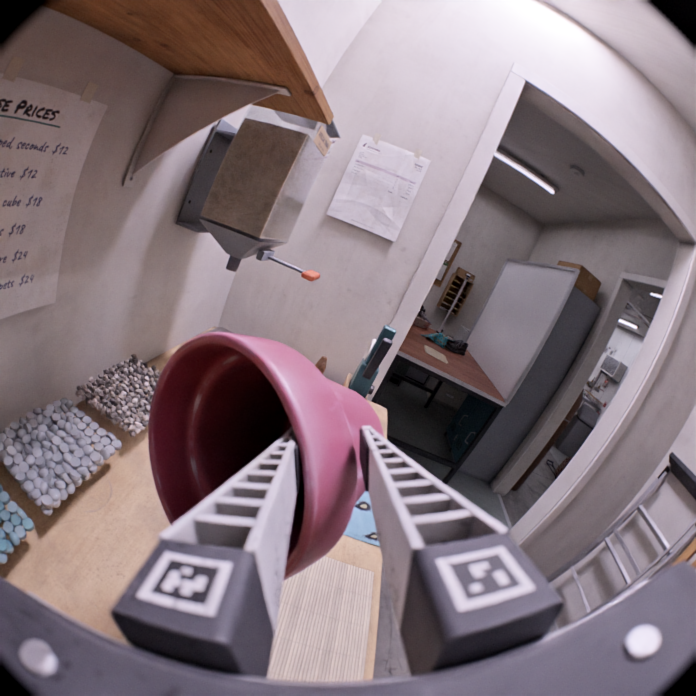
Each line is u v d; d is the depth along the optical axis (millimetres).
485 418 2443
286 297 997
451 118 761
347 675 256
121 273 463
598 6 308
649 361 906
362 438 132
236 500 69
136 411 453
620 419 979
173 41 185
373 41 688
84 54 138
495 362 2468
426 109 762
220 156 548
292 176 502
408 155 819
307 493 117
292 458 111
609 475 1064
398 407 3270
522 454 2345
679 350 847
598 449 1038
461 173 817
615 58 501
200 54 223
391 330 802
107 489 354
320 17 472
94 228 347
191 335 878
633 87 536
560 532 1188
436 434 3074
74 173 252
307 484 117
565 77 618
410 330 2721
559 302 1840
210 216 514
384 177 846
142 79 252
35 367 319
